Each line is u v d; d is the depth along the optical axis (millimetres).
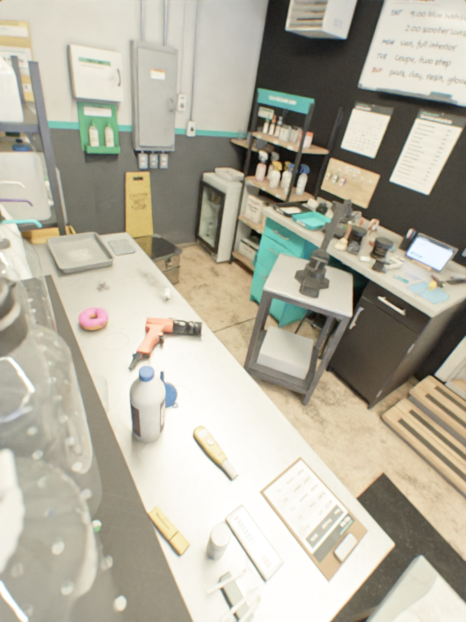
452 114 1747
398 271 1809
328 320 2136
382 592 1303
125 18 2109
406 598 609
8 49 1823
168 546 608
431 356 2201
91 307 1093
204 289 2954
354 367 2077
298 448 820
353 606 1252
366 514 711
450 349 2083
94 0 1960
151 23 2209
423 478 1755
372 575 1348
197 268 3246
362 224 2370
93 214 2778
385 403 2162
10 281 128
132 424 745
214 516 662
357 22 2029
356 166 2305
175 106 2562
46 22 1894
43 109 1199
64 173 2458
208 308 2728
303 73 2465
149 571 203
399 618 581
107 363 950
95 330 1054
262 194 3218
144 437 751
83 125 2336
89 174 2568
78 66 2039
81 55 2014
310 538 652
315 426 1929
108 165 2612
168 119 2567
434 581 639
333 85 2286
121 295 1230
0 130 1187
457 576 1382
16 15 1786
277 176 2642
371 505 1591
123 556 207
